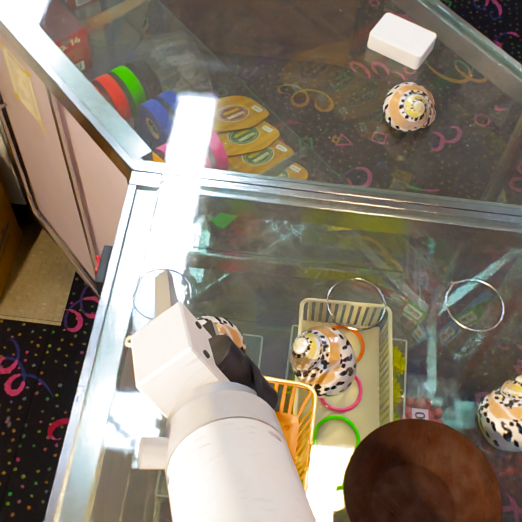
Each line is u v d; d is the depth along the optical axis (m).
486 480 0.905
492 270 2.242
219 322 0.979
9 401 1.974
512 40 2.739
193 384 0.493
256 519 0.381
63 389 1.997
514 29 2.769
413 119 1.181
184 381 0.490
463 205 1.157
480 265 2.249
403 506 0.922
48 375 2.015
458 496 0.927
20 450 1.911
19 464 1.893
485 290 2.207
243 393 0.481
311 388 0.907
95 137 1.231
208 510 0.396
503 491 1.913
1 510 1.835
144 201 1.142
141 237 1.109
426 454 0.945
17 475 1.879
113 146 1.183
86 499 0.918
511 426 0.931
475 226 1.146
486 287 2.212
